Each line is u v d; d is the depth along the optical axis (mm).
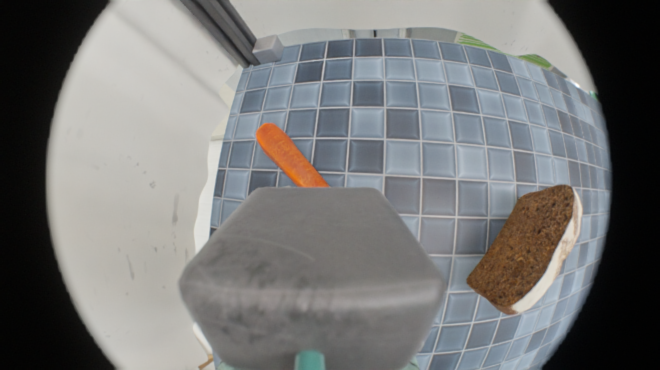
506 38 153
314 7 202
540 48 145
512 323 125
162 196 176
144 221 154
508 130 163
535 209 113
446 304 151
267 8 203
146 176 152
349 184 192
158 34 135
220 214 218
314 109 214
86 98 71
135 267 130
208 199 1086
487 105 173
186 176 199
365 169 191
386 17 197
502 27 143
